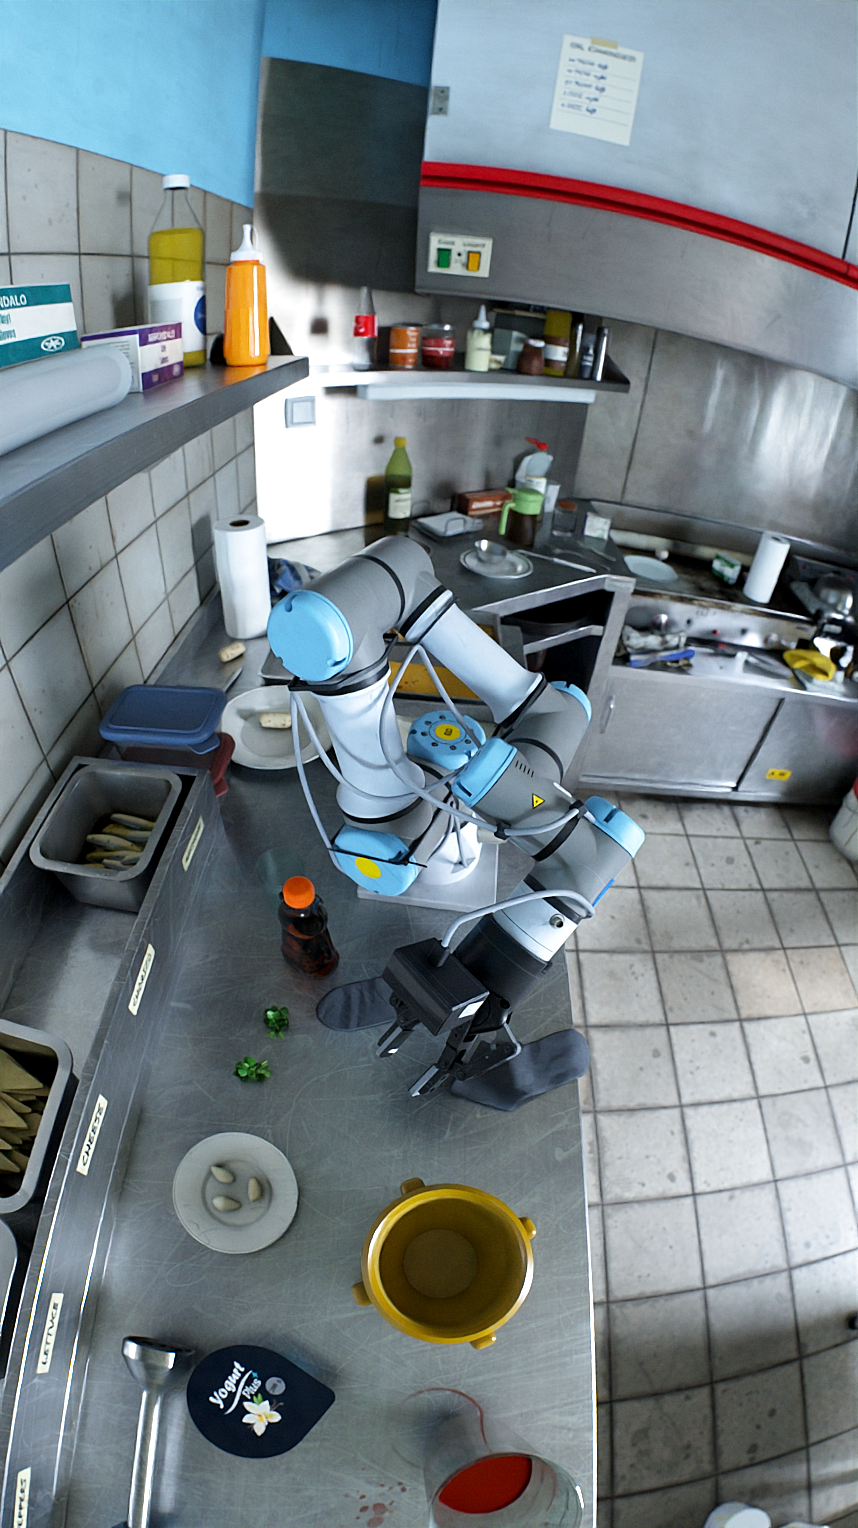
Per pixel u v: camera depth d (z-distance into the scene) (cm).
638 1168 121.9
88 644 76.9
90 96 38.4
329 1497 24.7
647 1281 99.6
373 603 47.9
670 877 194.9
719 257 84.1
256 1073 56.5
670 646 188.7
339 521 167.2
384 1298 34.8
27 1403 21.1
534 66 61.3
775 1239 104.2
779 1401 71.2
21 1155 39.2
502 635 129.0
